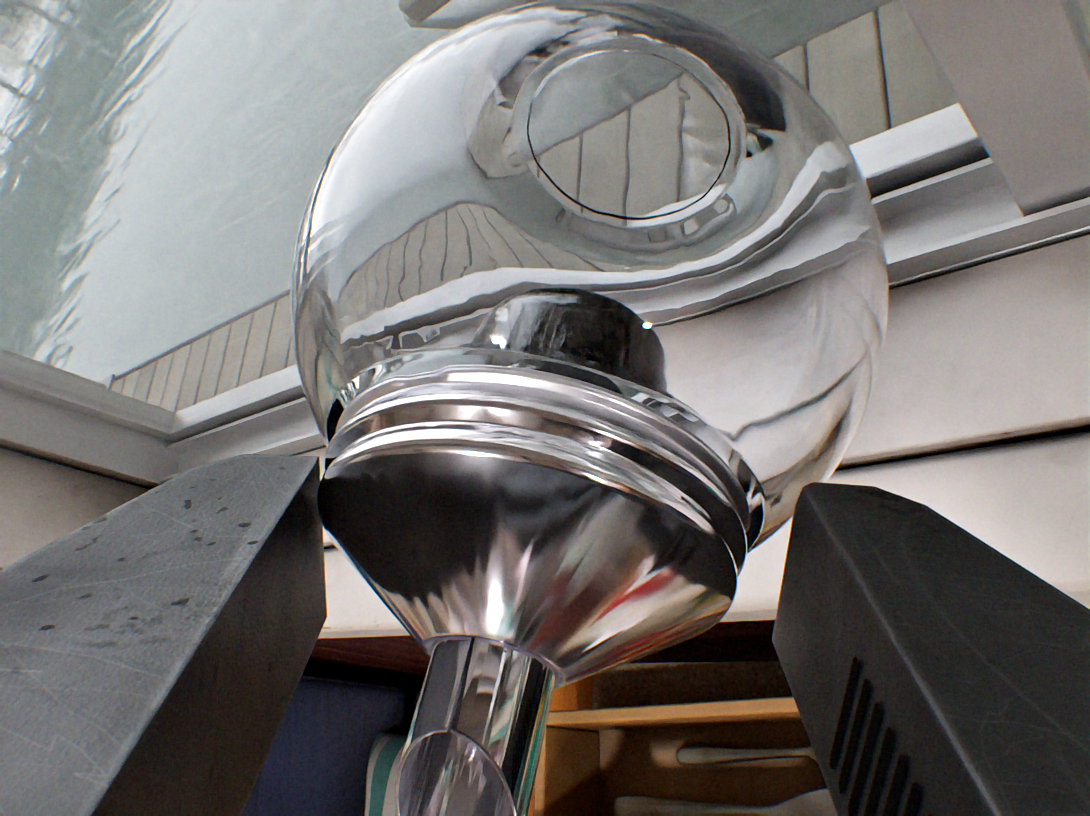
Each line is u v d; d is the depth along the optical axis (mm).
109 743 64
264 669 95
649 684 560
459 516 93
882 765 81
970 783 65
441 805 101
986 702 73
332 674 1138
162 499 101
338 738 979
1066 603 88
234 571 87
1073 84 176
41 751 63
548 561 93
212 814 80
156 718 67
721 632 568
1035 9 160
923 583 91
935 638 81
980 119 188
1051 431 212
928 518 105
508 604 95
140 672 72
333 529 110
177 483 105
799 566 111
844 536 100
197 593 83
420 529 96
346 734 987
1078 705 73
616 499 91
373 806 907
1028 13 161
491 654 97
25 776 60
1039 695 74
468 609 97
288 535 102
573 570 94
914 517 105
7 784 60
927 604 87
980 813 63
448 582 97
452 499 93
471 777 104
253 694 91
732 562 101
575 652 99
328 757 964
